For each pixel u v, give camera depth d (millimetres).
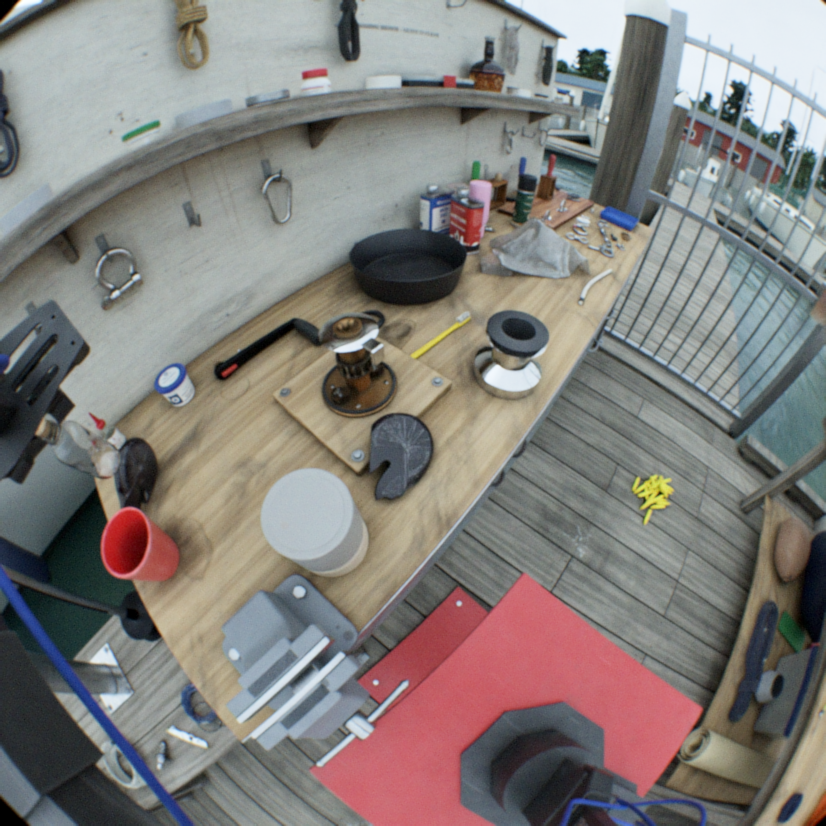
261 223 625
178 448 531
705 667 855
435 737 299
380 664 999
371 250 871
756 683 553
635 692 310
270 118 370
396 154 780
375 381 593
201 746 410
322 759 233
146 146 257
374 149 718
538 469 1505
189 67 266
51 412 135
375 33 460
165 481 489
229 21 253
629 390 1808
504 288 829
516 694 333
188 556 416
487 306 777
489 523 1354
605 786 143
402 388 594
